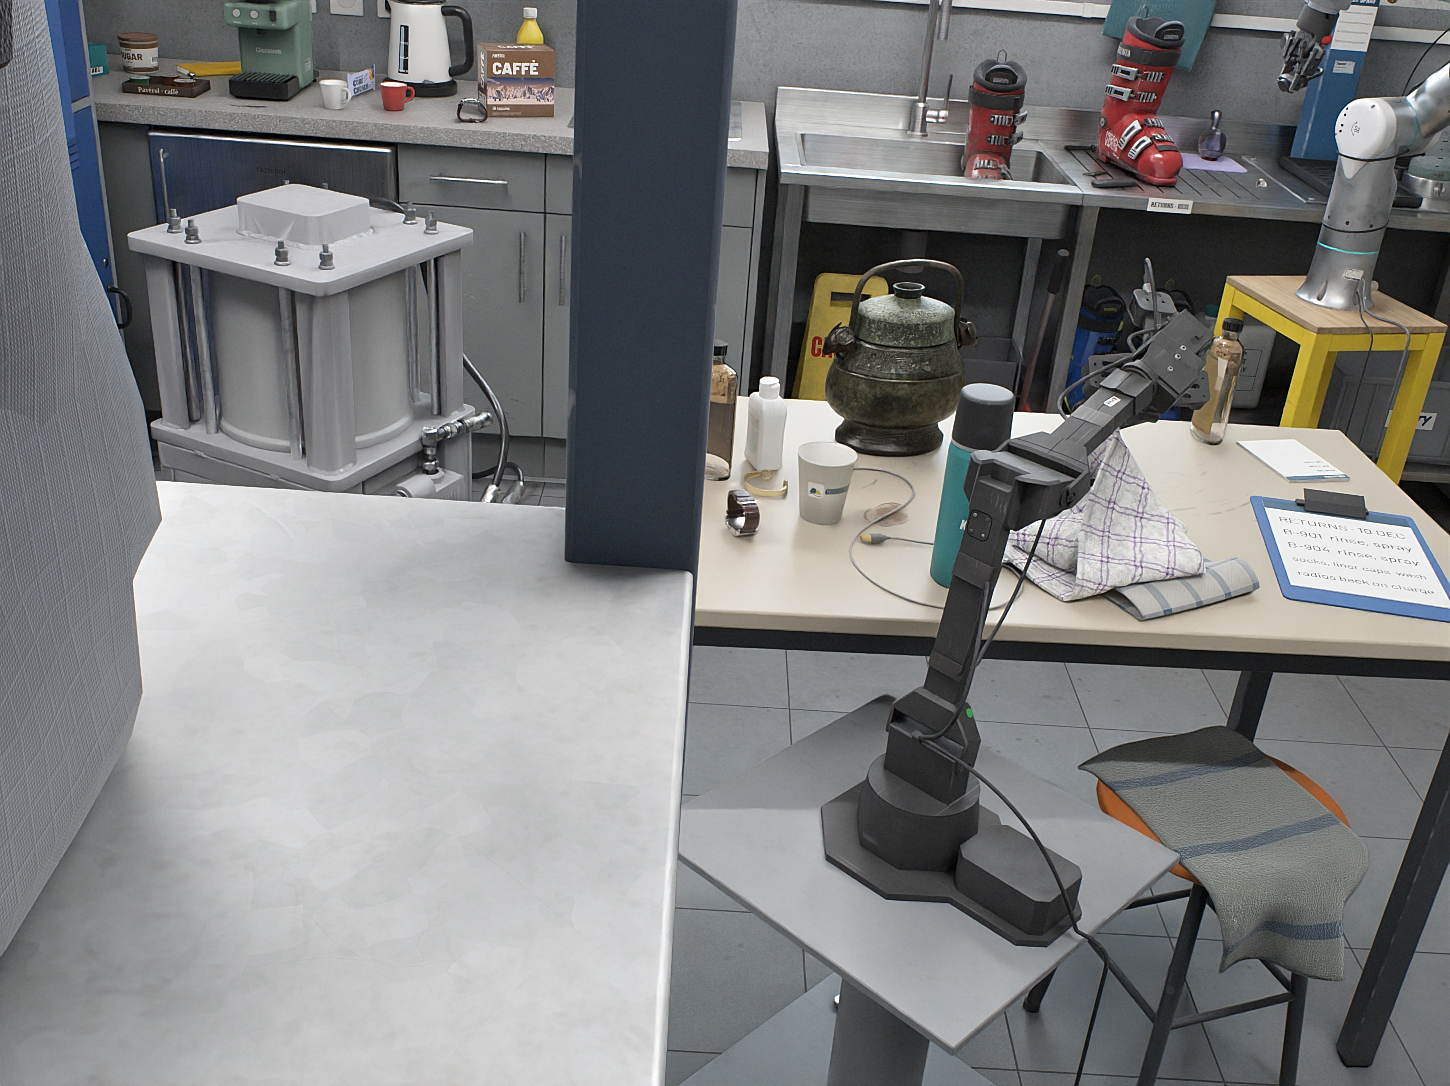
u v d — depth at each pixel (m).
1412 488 4.099
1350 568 1.911
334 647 0.282
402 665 0.278
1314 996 2.251
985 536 1.463
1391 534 2.016
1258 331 3.817
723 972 2.207
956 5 3.659
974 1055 2.094
